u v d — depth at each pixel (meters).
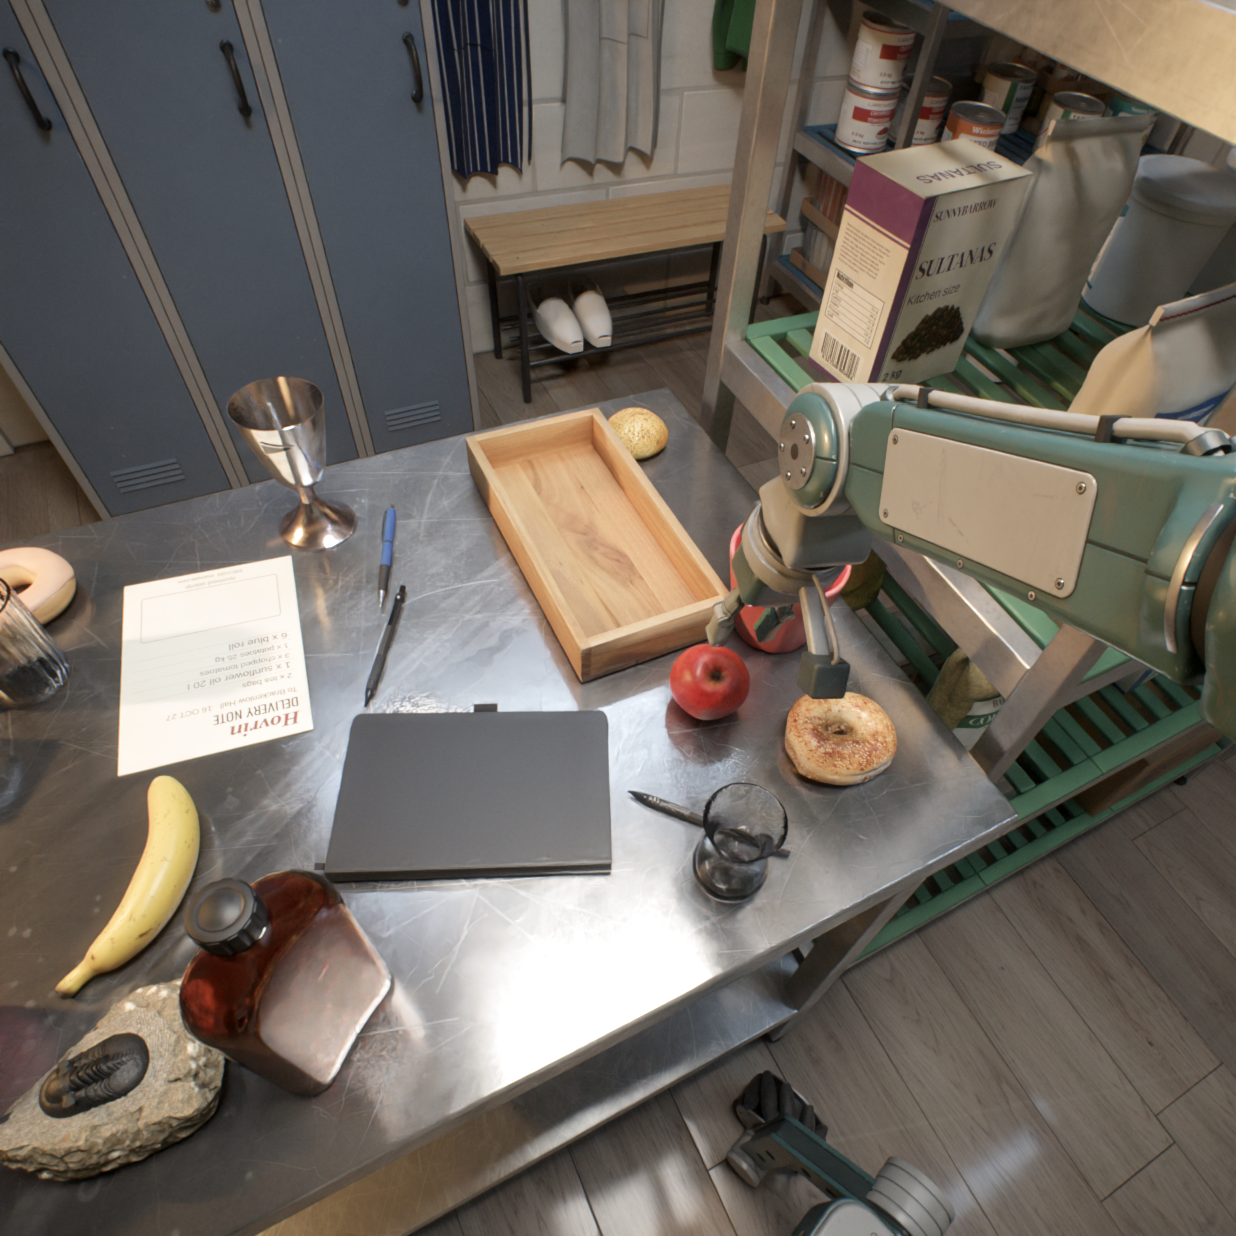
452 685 0.702
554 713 0.674
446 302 1.845
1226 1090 1.370
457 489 0.855
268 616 0.727
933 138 2.383
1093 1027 1.415
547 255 2.056
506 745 0.651
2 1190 0.461
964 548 0.328
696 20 2.069
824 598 0.483
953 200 0.702
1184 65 0.407
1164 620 0.235
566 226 2.164
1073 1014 1.426
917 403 0.355
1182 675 0.240
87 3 1.224
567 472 0.871
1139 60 0.424
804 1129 1.005
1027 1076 1.356
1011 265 0.865
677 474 0.902
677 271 2.611
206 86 1.359
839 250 0.780
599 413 0.872
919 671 1.156
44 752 0.628
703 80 2.191
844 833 0.650
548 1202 1.187
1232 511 0.220
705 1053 1.112
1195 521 0.225
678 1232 1.179
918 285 0.757
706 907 0.602
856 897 0.618
